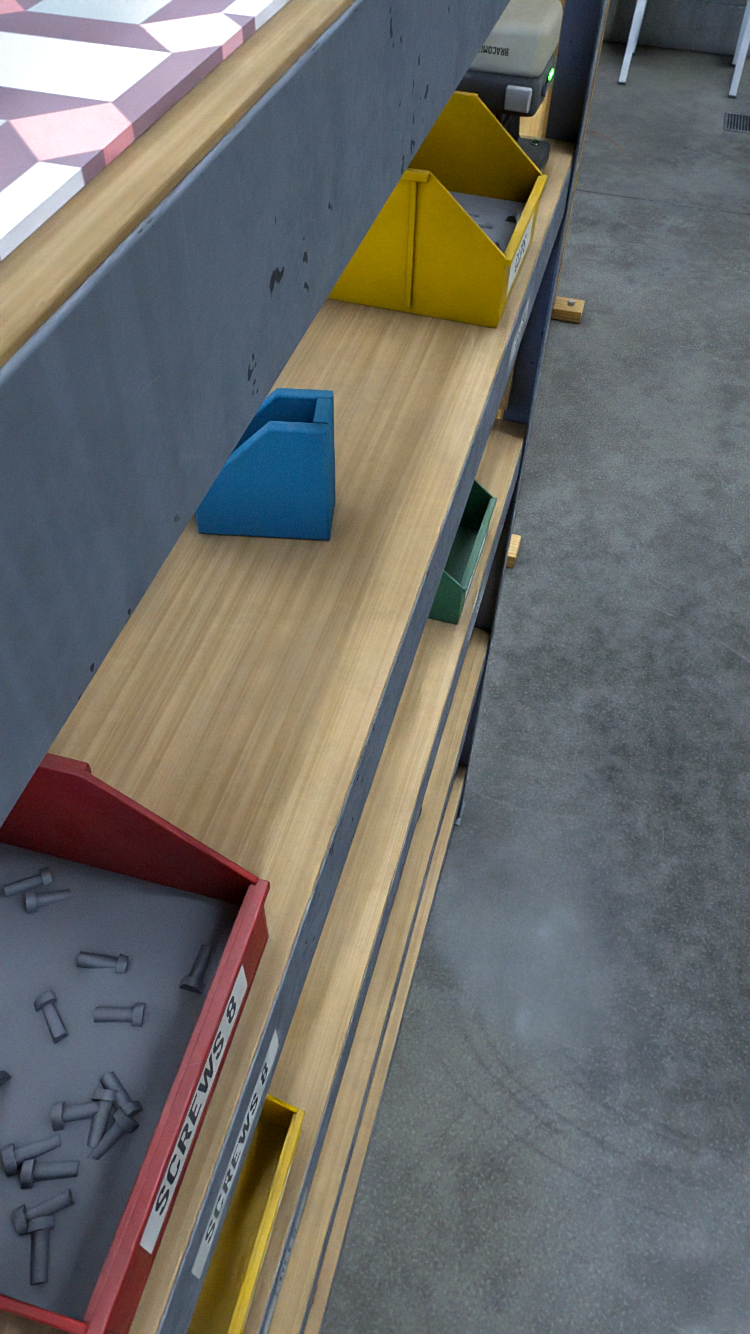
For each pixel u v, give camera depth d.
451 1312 1.300
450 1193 1.394
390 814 0.777
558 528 2.340
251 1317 0.556
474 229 0.617
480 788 1.848
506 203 0.726
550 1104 1.476
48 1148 0.296
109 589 0.143
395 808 0.780
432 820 1.207
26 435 0.112
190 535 0.522
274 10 0.179
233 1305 0.556
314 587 0.498
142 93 0.147
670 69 4.410
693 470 2.497
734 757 1.907
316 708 0.447
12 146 0.133
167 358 0.144
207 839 0.401
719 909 1.693
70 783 0.309
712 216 3.448
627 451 2.544
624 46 4.601
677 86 4.273
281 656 0.467
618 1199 1.393
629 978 1.608
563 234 0.915
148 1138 0.299
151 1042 0.318
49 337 0.112
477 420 0.596
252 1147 0.611
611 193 3.555
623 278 3.144
